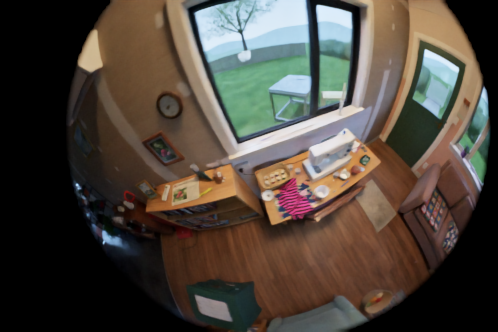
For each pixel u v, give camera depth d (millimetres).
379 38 644
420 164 1079
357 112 1047
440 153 695
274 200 834
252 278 705
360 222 1045
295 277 697
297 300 429
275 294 524
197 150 738
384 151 1716
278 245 1039
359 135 1490
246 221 1255
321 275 664
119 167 466
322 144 805
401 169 1365
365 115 1242
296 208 765
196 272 642
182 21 284
